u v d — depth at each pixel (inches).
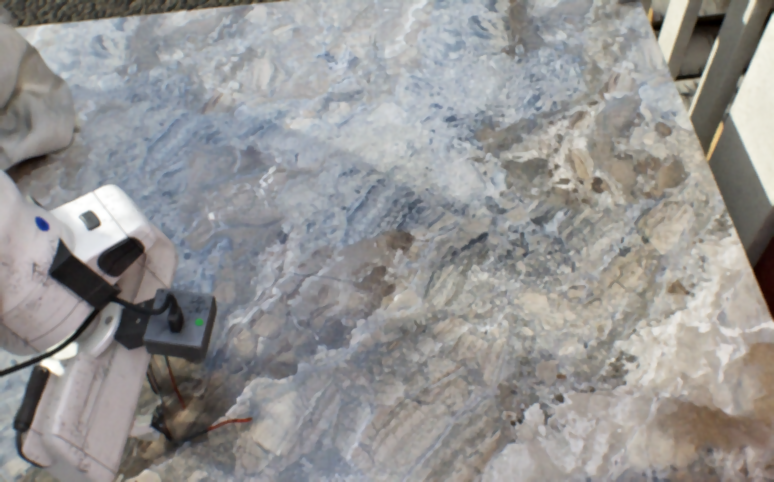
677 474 26.04
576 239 30.96
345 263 30.62
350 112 34.71
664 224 31.23
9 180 21.00
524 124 34.11
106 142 34.13
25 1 83.69
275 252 30.96
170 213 32.07
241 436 27.07
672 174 32.51
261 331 29.16
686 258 30.38
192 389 28.02
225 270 30.58
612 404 27.36
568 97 34.87
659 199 31.87
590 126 33.96
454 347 28.64
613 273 30.11
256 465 26.53
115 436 24.26
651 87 35.07
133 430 25.46
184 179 32.97
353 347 28.73
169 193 32.60
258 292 30.04
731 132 35.18
